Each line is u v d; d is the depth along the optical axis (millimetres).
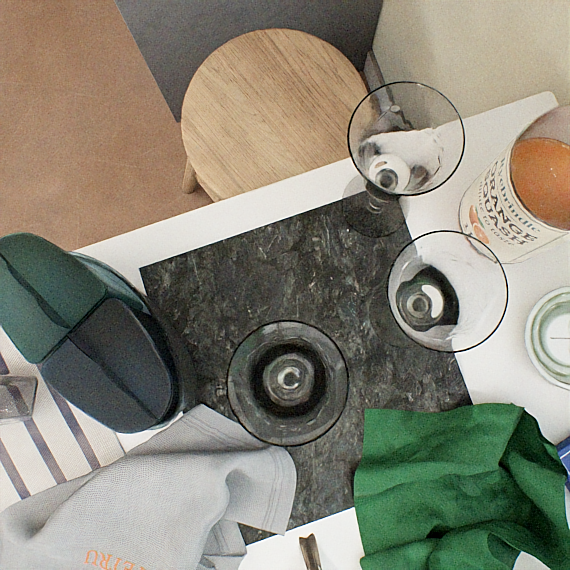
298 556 567
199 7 976
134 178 1383
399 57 1165
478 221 536
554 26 639
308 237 603
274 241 603
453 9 864
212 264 601
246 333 591
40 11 1440
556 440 578
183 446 569
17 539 549
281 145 925
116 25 1433
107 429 582
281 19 1088
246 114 932
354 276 597
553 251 602
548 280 598
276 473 558
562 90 663
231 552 562
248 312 594
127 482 542
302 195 612
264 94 936
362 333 590
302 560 566
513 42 732
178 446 569
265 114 932
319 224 605
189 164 1166
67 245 1365
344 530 569
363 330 590
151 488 542
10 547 564
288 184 614
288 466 565
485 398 584
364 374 585
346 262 599
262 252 602
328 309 593
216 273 600
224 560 559
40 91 1414
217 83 937
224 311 594
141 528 554
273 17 1073
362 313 593
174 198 1376
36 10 1441
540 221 443
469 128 620
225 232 608
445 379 583
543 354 579
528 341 567
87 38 1430
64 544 548
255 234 604
